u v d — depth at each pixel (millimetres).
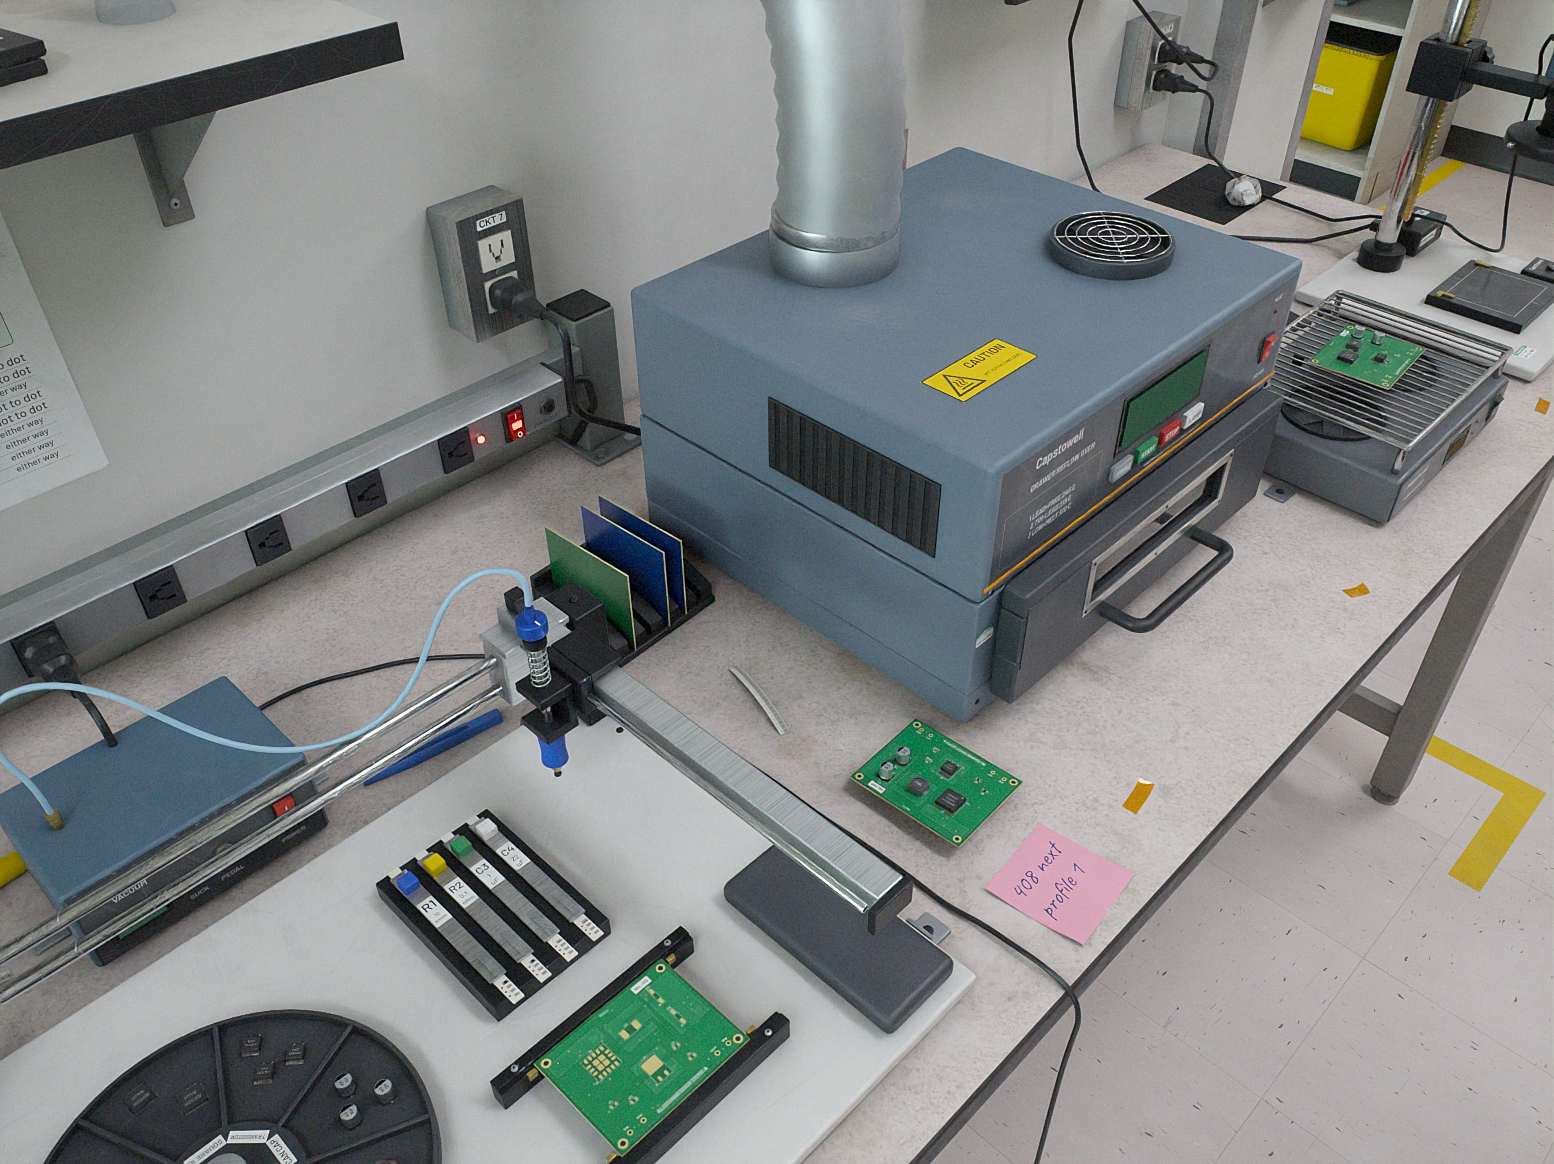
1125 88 1813
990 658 969
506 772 949
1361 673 1061
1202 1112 1706
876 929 706
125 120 679
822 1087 758
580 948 821
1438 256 1605
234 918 851
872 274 1033
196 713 908
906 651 996
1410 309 1499
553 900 839
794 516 1017
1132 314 996
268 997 806
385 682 1049
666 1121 723
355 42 751
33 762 983
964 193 1174
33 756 987
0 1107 750
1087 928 862
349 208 1049
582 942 820
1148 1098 1721
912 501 907
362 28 757
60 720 1017
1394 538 1193
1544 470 1284
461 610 1118
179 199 943
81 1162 716
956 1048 797
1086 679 1049
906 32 1447
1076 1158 1659
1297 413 1254
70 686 759
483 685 1046
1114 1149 1668
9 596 937
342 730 1008
